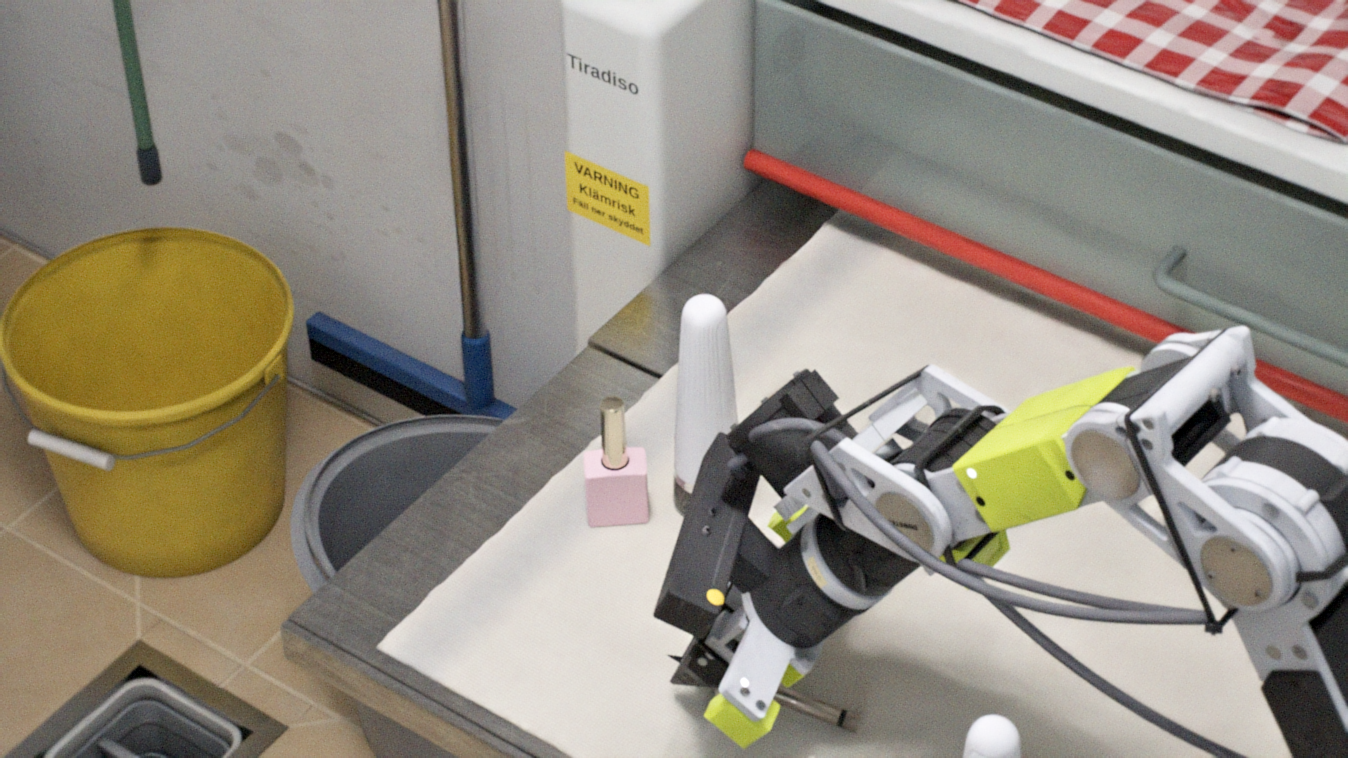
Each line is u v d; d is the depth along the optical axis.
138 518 2.761
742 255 1.886
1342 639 1.269
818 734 1.564
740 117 1.884
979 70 1.852
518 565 1.667
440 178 2.698
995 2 1.757
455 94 2.526
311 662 1.638
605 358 1.808
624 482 1.666
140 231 2.855
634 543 1.679
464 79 2.520
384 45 2.636
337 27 2.664
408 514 1.704
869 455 1.385
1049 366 1.794
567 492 1.711
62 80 3.004
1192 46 1.714
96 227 3.130
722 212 1.916
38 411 2.702
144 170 2.653
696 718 1.576
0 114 3.119
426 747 2.538
